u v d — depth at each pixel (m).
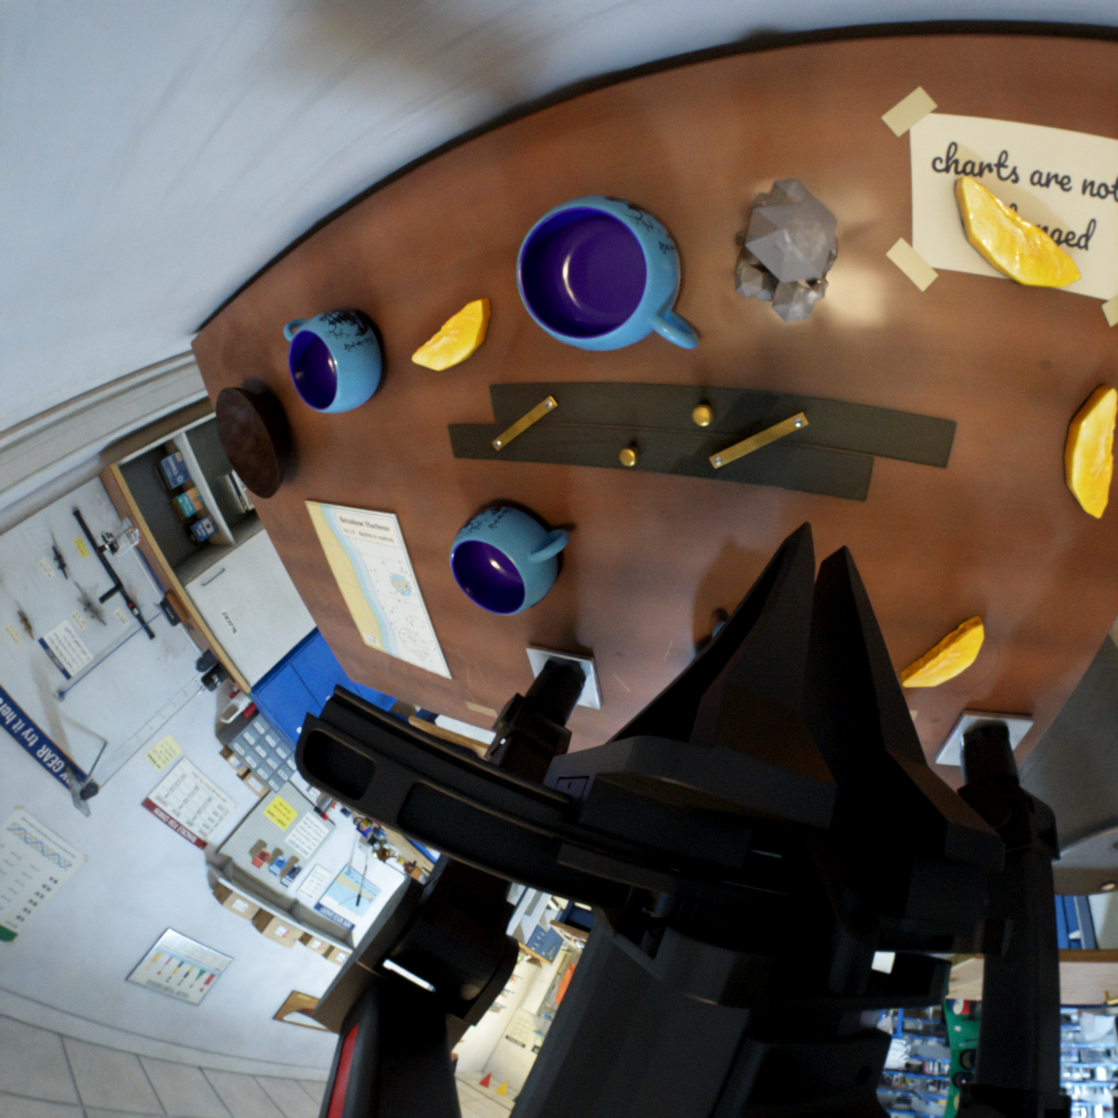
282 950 2.347
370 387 0.407
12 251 0.116
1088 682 0.722
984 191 0.142
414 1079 0.112
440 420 0.432
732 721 0.057
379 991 0.171
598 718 0.604
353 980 0.180
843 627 0.097
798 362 0.272
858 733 0.080
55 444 0.889
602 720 0.603
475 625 0.600
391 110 0.196
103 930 1.278
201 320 0.507
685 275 0.270
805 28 0.139
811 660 0.105
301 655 2.339
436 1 0.107
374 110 0.189
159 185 0.157
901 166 0.166
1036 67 0.090
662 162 0.227
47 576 1.287
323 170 0.247
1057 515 0.224
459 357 0.365
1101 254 0.128
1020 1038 0.122
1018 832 0.229
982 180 0.146
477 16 0.124
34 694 1.204
